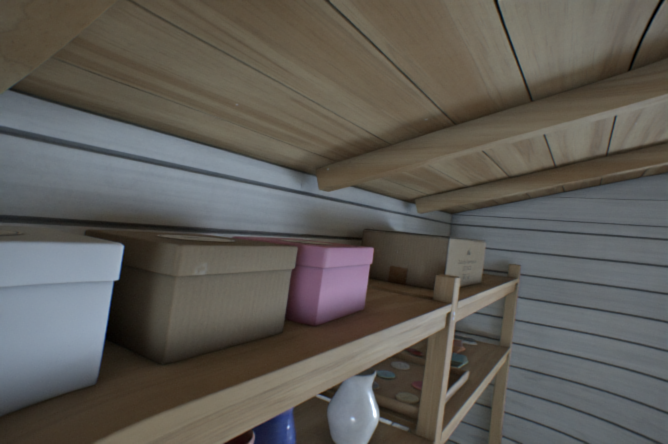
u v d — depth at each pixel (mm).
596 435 1510
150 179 589
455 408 897
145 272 340
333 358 403
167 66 438
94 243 259
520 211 1737
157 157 595
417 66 505
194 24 376
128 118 549
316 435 724
